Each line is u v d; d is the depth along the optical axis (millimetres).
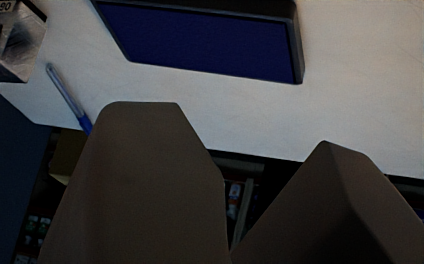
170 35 381
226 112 505
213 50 386
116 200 120
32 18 410
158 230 117
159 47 399
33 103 594
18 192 738
